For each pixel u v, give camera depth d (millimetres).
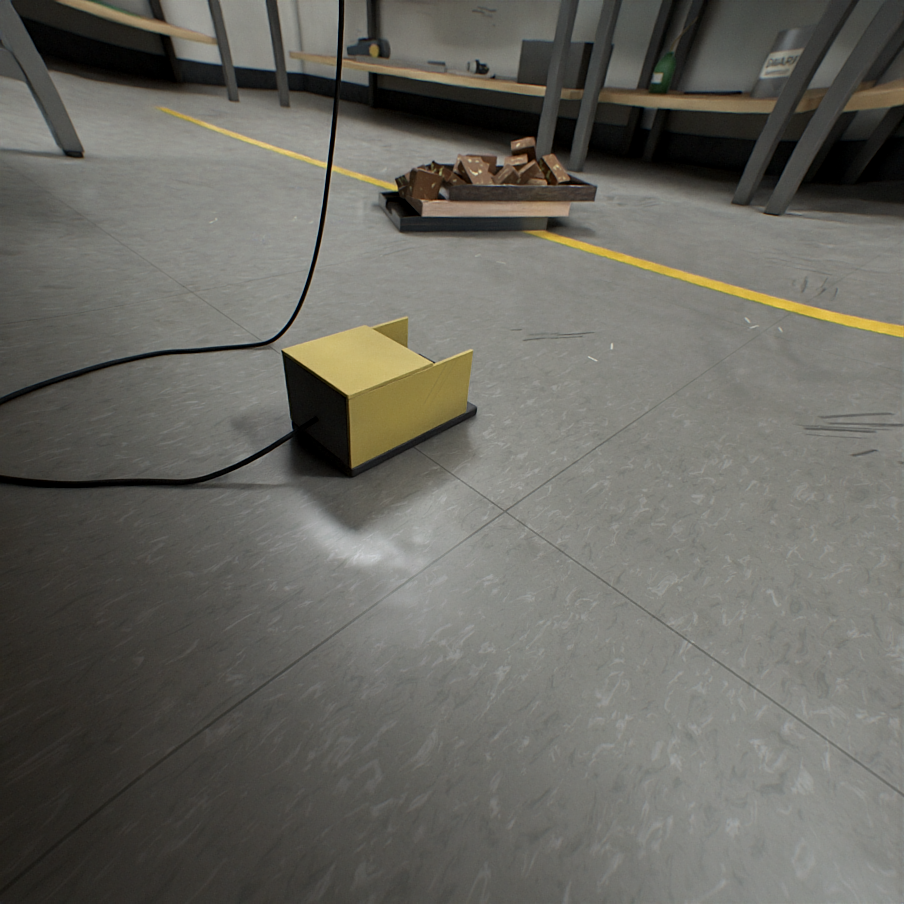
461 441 528
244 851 255
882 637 380
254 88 3468
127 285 782
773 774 301
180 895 246
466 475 484
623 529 442
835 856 281
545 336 748
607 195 1588
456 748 295
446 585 382
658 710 321
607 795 283
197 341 659
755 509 476
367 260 961
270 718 301
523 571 398
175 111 2276
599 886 255
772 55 1594
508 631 355
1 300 703
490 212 1151
